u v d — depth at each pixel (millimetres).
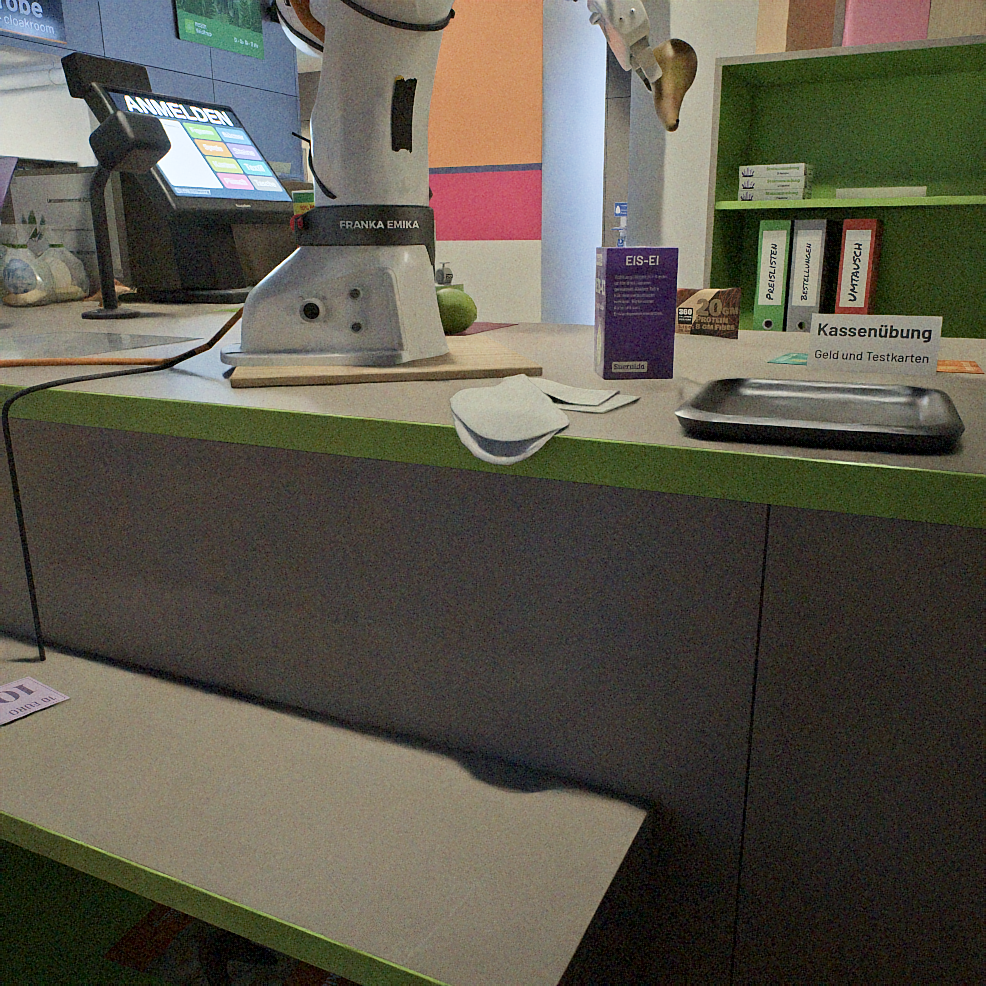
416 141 830
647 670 592
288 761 663
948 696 513
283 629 726
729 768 584
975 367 846
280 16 875
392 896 527
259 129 8744
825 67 2244
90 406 758
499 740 659
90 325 1334
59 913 755
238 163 1851
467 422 601
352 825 590
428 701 679
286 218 1914
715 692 575
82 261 1881
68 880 794
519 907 517
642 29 1042
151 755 672
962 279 2440
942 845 536
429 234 864
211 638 765
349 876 543
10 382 807
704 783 595
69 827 591
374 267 827
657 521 563
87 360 903
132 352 1013
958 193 2394
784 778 569
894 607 513
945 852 536
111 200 1805
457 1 2913
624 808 606
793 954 598
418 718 688
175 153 1708
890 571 509
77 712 734
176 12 7678
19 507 784
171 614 779
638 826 587
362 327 831
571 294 3291
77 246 1877
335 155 817
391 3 732
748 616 552
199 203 1684
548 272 3077
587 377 810
